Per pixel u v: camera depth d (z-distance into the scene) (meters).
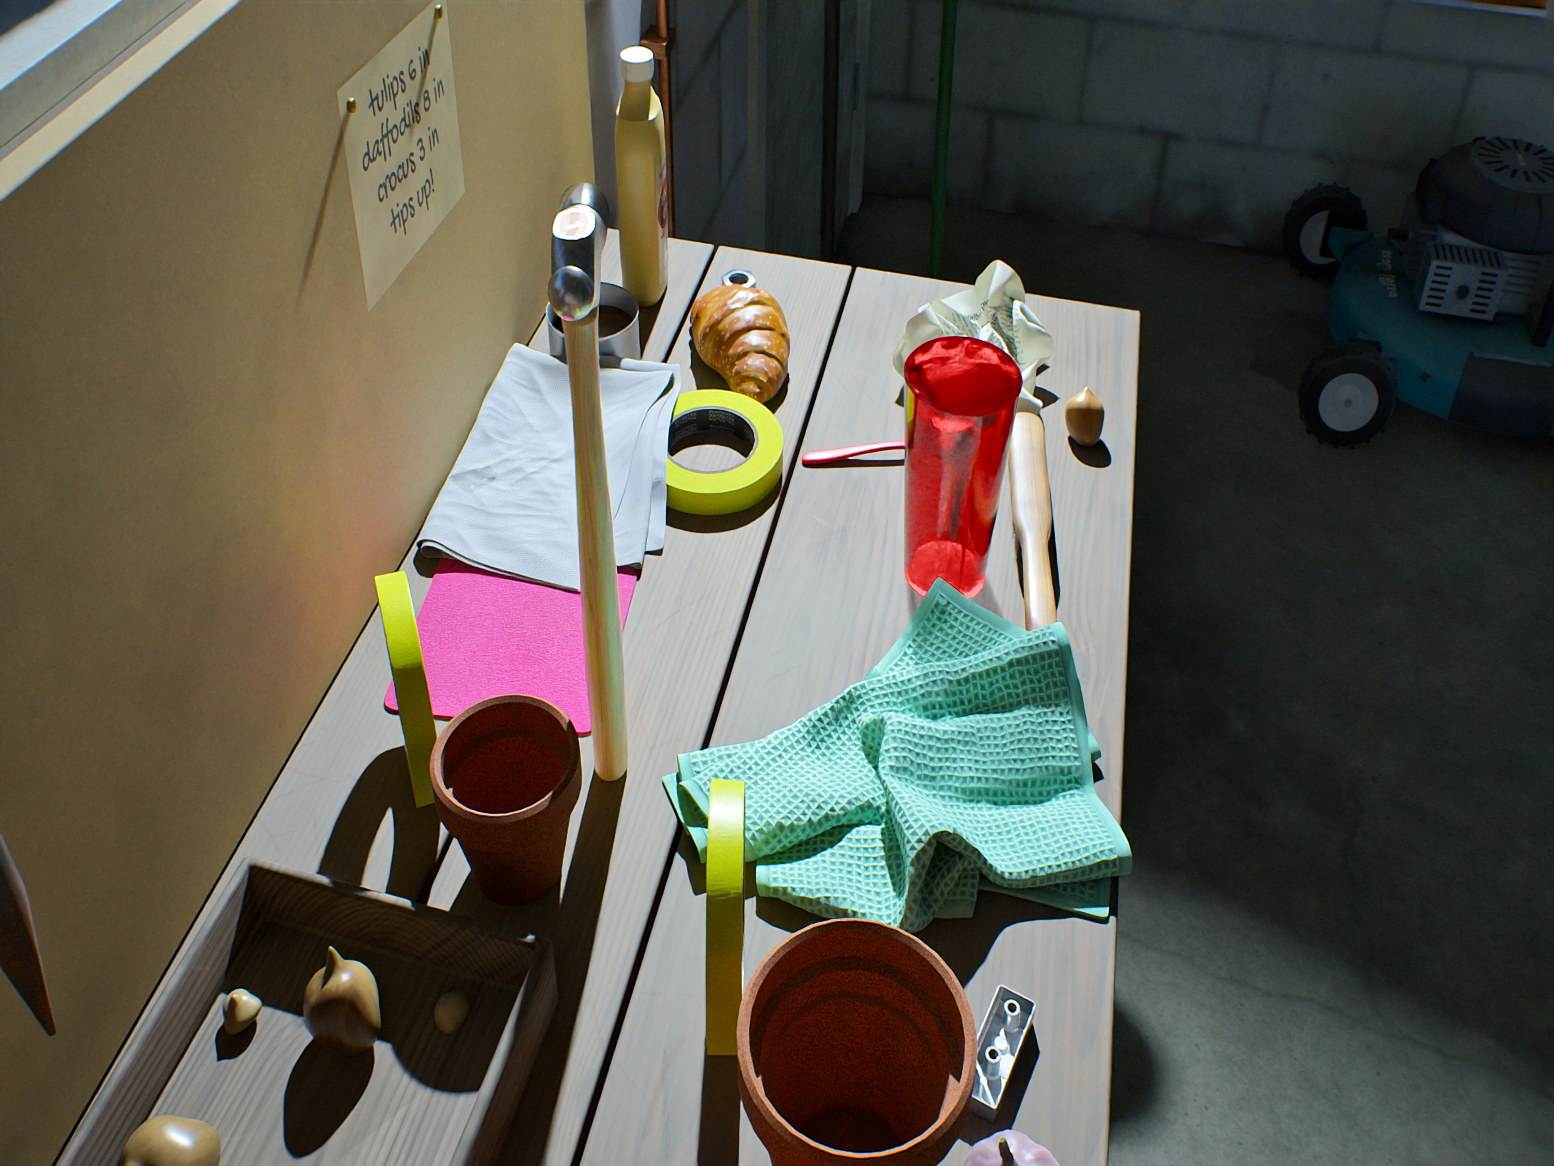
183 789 0.817
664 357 1.279
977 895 0.878
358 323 0.956
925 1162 0.651
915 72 3.226
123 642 0.744
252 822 0.902
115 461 0.718
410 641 0.841
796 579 1.074
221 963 0.805
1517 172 2.648
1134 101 3.150
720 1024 0.735
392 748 0.947
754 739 0.962
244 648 0.864
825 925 0.724
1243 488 2.649
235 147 0.788
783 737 0.936
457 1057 0.783
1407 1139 1.759
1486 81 2.966
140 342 0.726
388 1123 0.755
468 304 1.136
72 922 0.731
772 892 0.863
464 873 0.879
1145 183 3.243
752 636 1.031
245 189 0.803
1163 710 2.251
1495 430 2.666
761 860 0.884
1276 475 2.679
